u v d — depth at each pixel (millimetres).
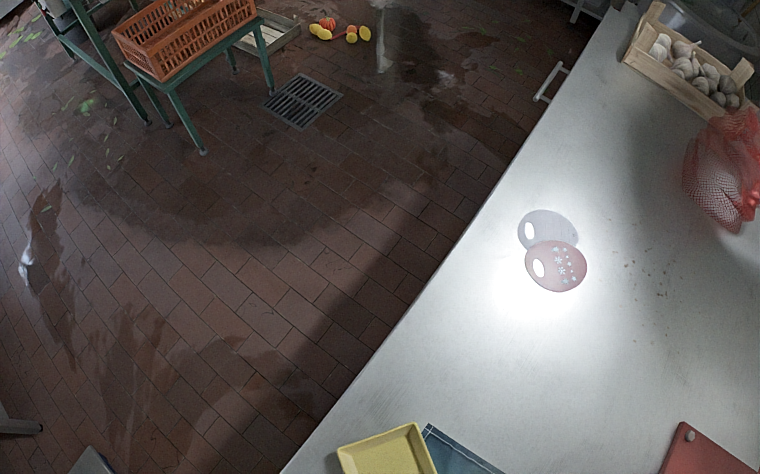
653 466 338
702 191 494
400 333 411
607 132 556
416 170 1537
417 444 347
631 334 411
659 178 520
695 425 355
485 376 391
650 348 403
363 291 1309
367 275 1335
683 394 374
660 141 557
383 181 1508
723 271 451
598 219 482
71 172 1511
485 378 390
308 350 1213
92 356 1149
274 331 1236
